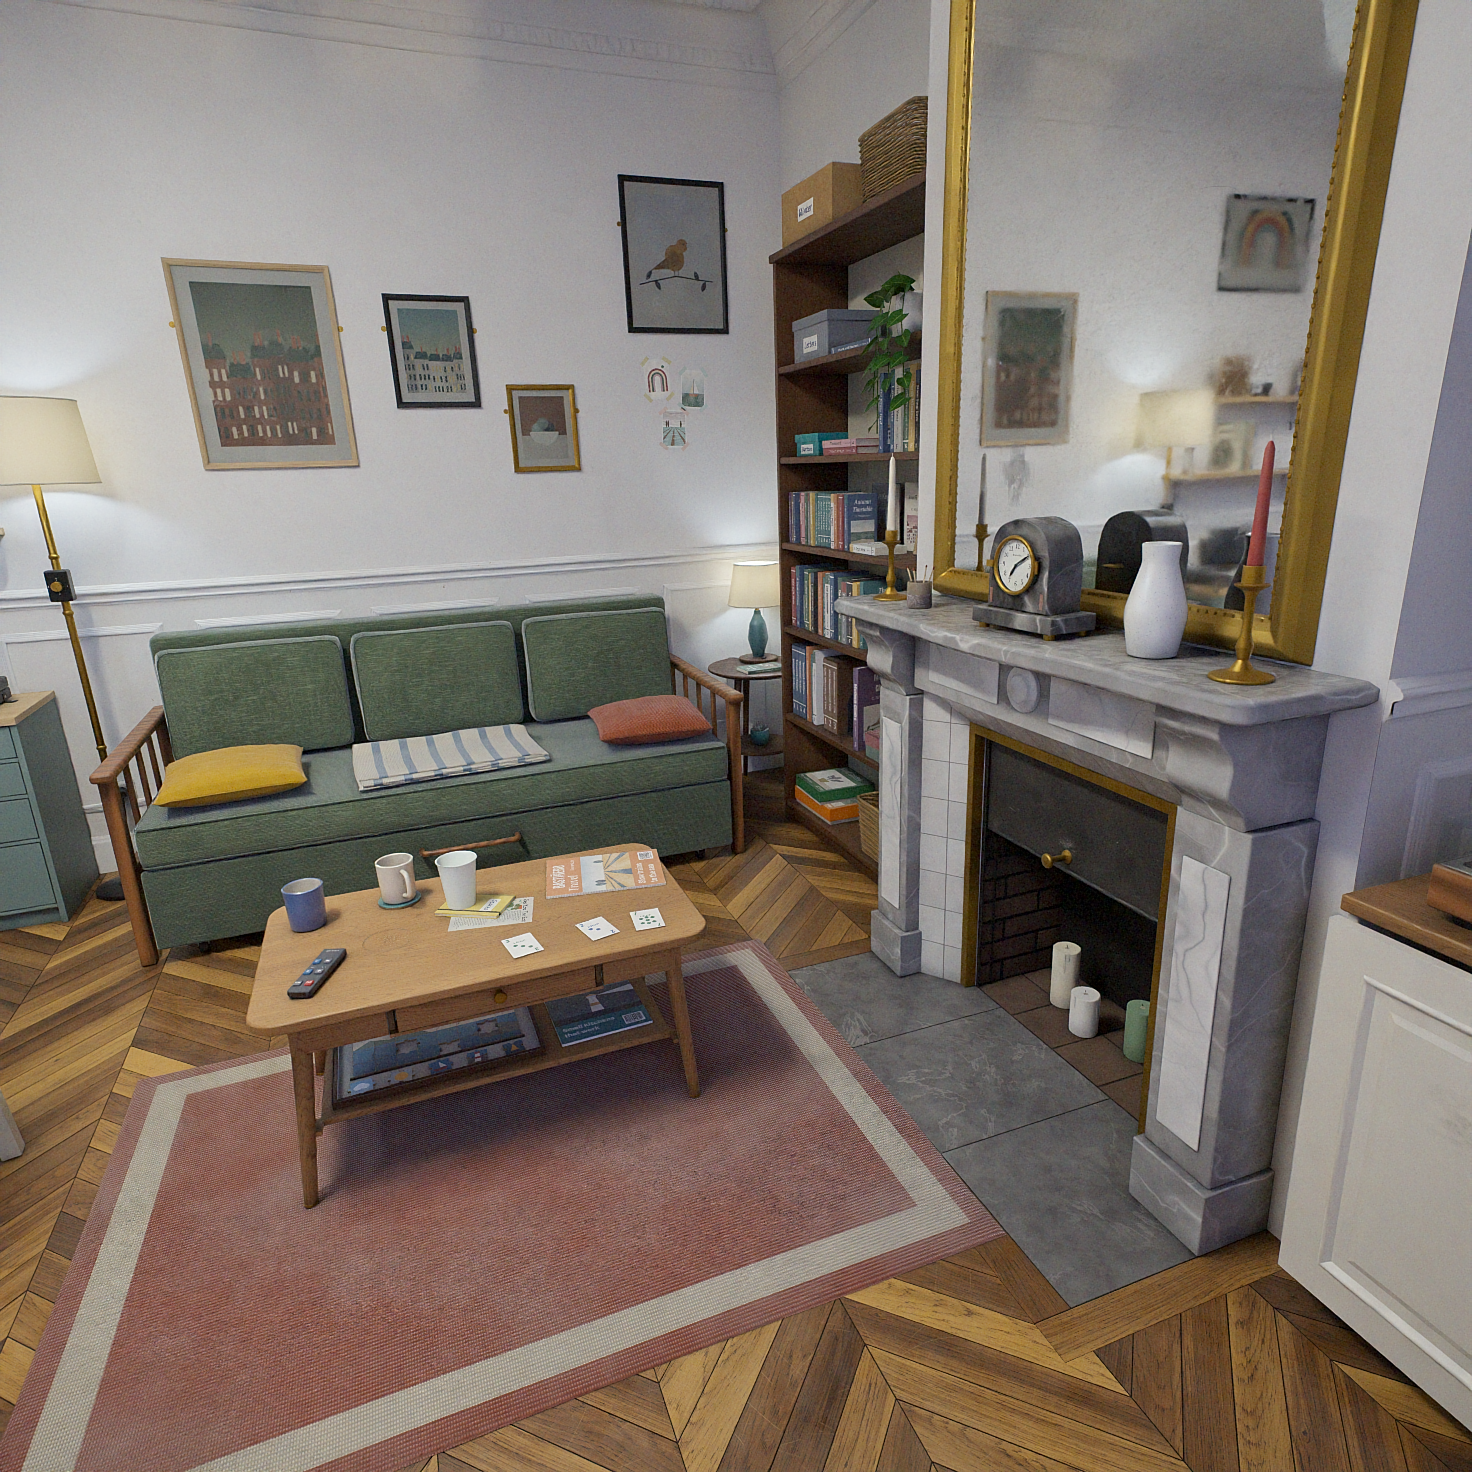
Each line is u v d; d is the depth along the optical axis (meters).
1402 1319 1.385
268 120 3.116
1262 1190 1.694
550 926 2.025
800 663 3.505
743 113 3.638
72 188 2.984
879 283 3.103
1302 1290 1.610
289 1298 1.655
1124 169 1.691
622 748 3.265
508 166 3.395
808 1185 1.858
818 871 3.277
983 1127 2.008
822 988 2.551
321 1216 1.831
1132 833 1.922
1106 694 1.727
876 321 2.516
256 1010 1.751
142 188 3.044
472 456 3.594
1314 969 1.563
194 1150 2.025
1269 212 1.446
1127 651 1.627
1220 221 1.525
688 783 3.263
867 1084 2.148
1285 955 1.563
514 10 3.241
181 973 2.759
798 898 3.080
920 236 2.855
